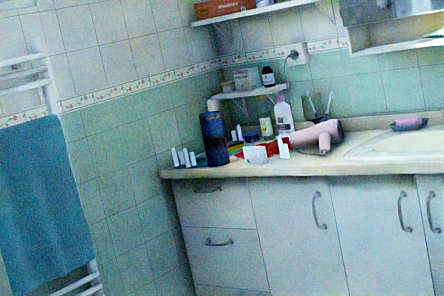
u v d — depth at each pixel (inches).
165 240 114.52
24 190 91.44
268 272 106.52
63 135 96.79
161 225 114.03
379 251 93.37
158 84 114.75
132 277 109.33
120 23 109.62
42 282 93.61
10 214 90.53
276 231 103.48
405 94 105.33
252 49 120.63
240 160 107.99
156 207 113.42
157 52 114.89
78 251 97.91
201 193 108.48
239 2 113.50
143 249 111.13
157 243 113.27
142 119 112.05
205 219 111.94
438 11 93.38
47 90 96.75
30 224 92.21
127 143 109.67
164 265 114.15
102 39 107.00
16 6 97.07
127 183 109.36
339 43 109.97
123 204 108.63
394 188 89.58
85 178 103.76
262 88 117.70
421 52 102.12
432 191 86.30
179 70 118.24
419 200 88.11
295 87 117.17
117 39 109.07
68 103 102.13
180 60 118.52
